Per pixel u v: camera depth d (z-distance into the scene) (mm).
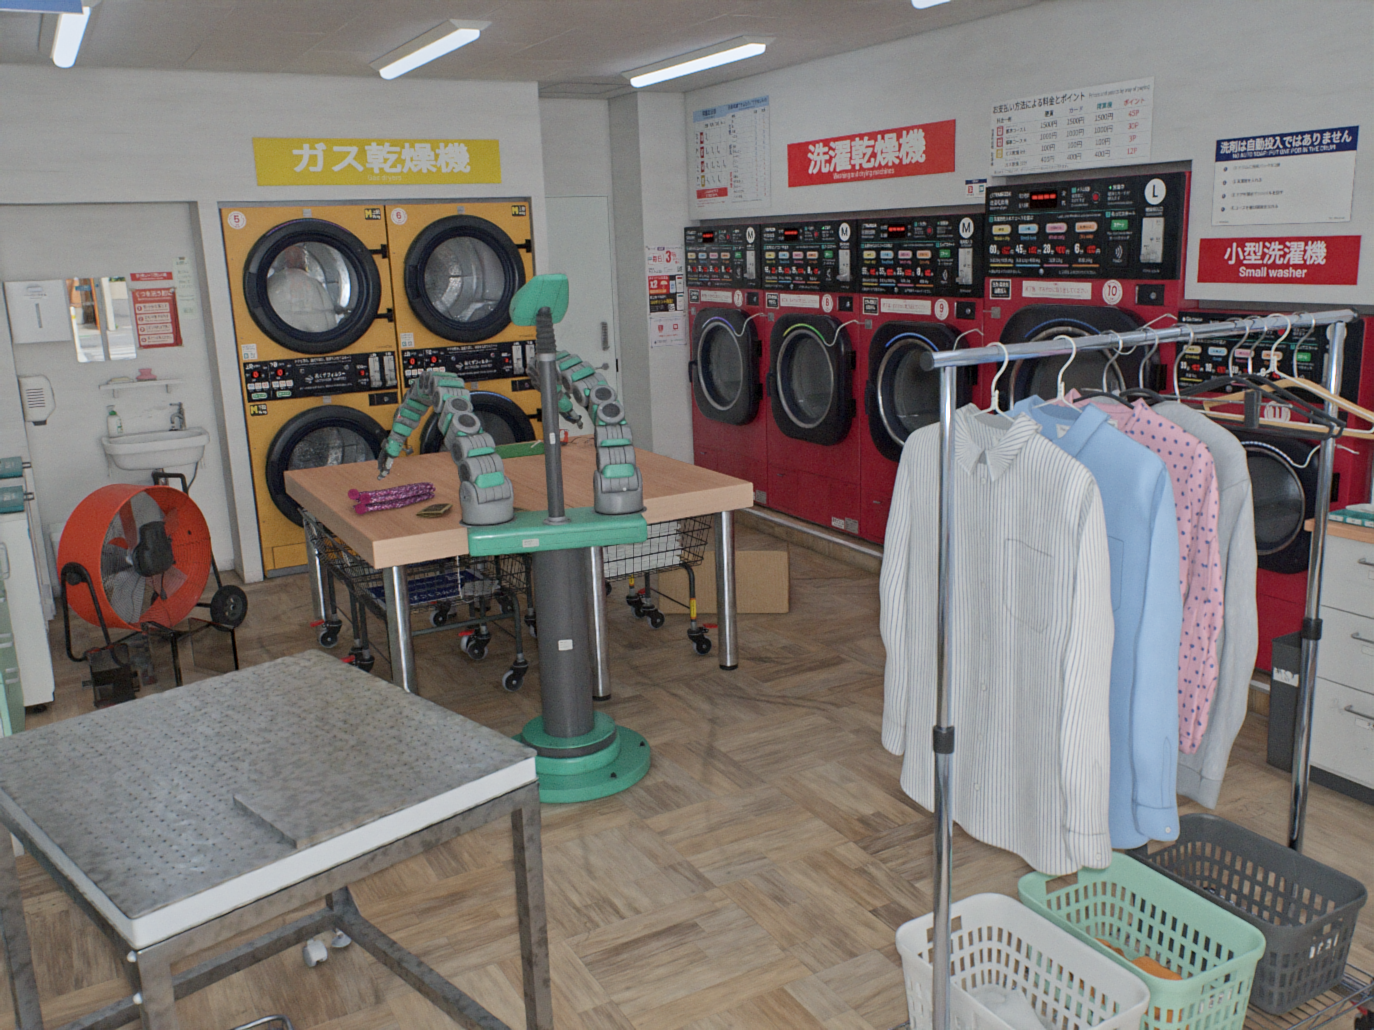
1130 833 2000
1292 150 3970
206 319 6233
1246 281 4178
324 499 4635
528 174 6711
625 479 3834
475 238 6606
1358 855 3281
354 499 4352
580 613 3830
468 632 5014
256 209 6048
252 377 6173
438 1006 2652
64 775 2236
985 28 5098
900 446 5832
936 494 2063
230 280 6048
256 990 2861
